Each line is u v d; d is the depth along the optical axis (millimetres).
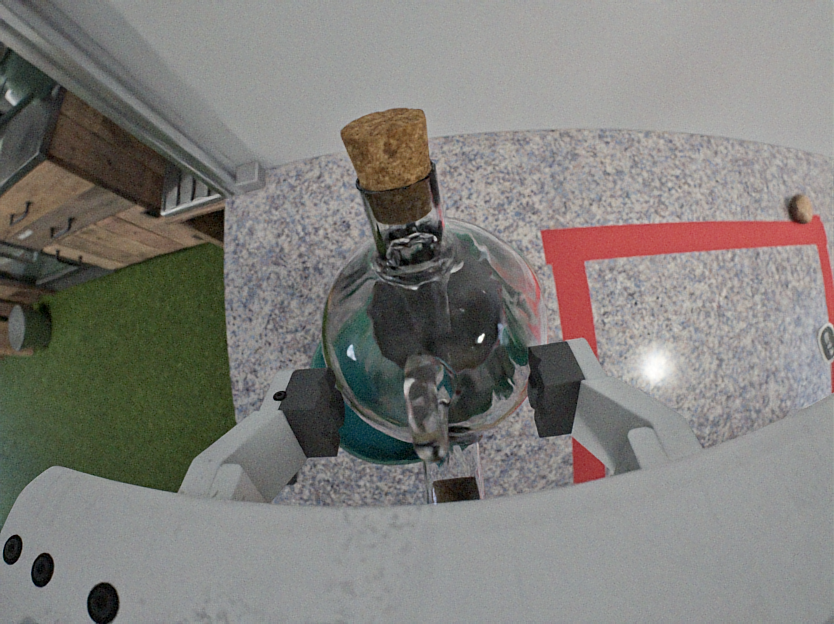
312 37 240
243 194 439
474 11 230
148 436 1274
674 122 382
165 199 880
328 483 398
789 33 164
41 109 470
